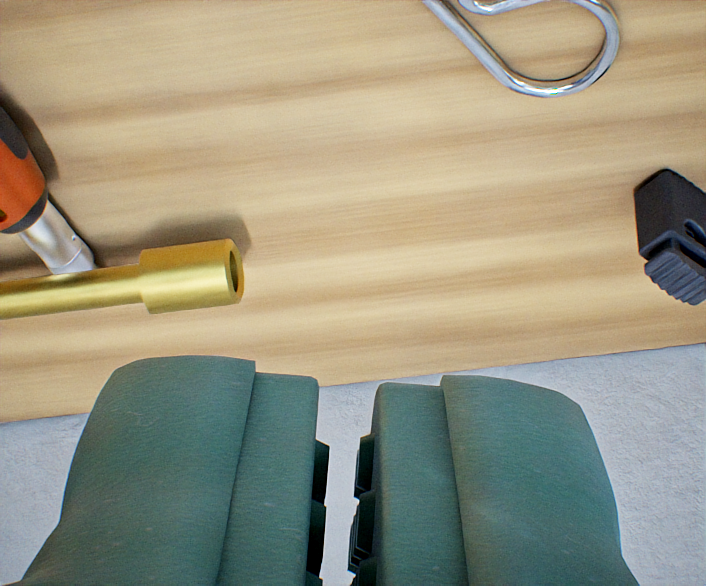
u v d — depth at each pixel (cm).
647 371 54.9
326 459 9.6
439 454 9.2
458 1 45.8
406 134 49.3
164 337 55.2
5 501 56.7
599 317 54.0
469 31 46.4
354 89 48.3
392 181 50.5
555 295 53.4
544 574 7.7
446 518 8.4
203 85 48.3
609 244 51.9
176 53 47.6
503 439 9.3
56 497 56.4
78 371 56.4
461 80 48.0
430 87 48.2
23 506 56.4
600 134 49.1
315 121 49.1
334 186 50.7
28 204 48.5
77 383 56.8
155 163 50.3
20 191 48.2
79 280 50.4
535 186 50.5
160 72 48.1
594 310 53.8
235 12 46.6
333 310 54.2
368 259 52.7
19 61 47.9
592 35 46.8
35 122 49.4
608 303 53.6
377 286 53.4
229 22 46.9
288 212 51.5
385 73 47.9
